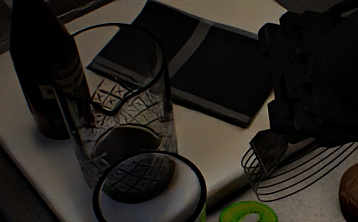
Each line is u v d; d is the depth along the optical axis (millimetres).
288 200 740
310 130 445
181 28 856
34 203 731
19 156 733
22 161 729
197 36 848
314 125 441
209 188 712
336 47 440
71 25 867
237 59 824
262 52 473
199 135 756
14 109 775
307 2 951
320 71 452
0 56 829
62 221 698
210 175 722
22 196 736
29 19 639
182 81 799
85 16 878
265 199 741
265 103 788
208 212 728
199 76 805
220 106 773
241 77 806
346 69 436
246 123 758
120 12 884
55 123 723
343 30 438
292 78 445
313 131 461
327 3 951
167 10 868
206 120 770
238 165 731
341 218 727
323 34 465
